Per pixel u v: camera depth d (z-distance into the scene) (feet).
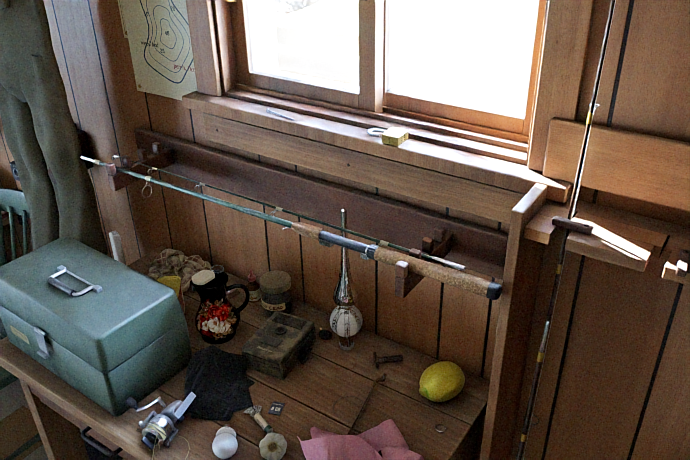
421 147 3.779
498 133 3.810
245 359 4.429
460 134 3.811
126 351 4.023
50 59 4.666
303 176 4.484
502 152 3.622
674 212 3.194
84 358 4.017
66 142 5.020
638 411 3.806
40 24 4.548
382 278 4.540
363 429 4.011
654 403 3.721
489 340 4.227
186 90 4.839
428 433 3.972
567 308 3.785
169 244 5.894
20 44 4.683
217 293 4.546
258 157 4.732
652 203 3.238
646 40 2.935
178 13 4.542
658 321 3.491
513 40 5.883
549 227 3.181
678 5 2.801
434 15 6.768
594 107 3.018
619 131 3.105
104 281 4.356
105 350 3.897
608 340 3.719
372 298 4.684
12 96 5.078
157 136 5.186
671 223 3.189
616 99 3.123
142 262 5.707
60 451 5.311
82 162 5.169
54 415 5.160
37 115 5.009
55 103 4.837
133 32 4.889
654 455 3.873
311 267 4.917
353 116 4.156
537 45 3.489
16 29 4.634
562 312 3.817
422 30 6.268
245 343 4.463
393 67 5.711
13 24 4.619
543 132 3.356
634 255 2.948
